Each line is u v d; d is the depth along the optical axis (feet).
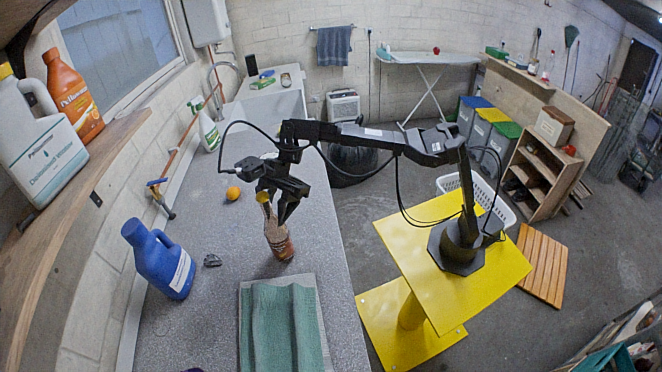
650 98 6.618
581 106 3.651
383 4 6.251
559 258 4.353
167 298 1.812
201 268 2.043
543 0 5.764
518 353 3.255
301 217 2.413
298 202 1.710
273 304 1.690
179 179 2.939
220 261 2.094
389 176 7.120
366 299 4.561
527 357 3.141
